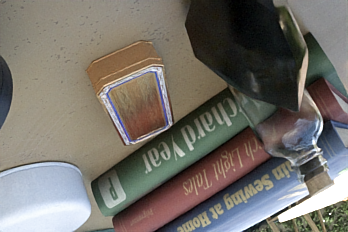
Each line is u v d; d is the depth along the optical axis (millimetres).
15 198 270
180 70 245
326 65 247
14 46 169
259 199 278
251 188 279
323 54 247
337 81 266
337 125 252
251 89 171
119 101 218
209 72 261
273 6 147
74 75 208
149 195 338
